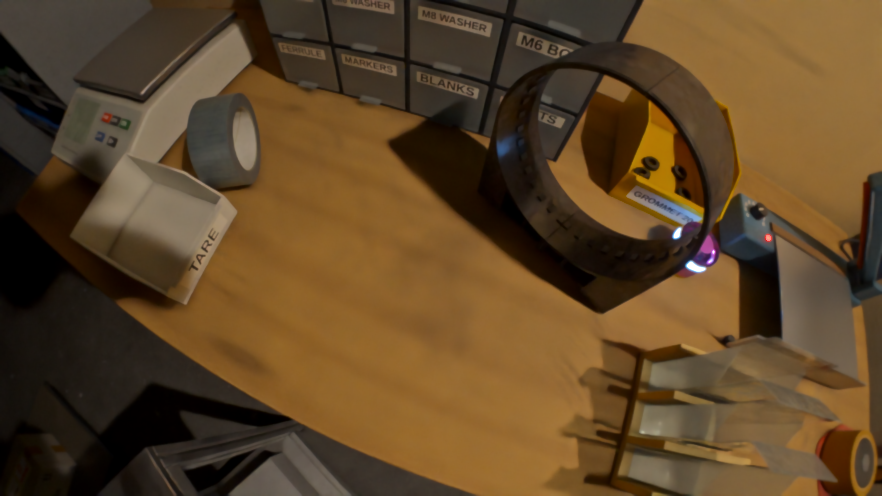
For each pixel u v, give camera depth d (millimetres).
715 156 173
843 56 258
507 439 294
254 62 497
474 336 335
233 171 325
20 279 1119
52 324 1060
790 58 315
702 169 167
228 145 305
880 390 431
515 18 281
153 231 353
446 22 306
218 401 1047
